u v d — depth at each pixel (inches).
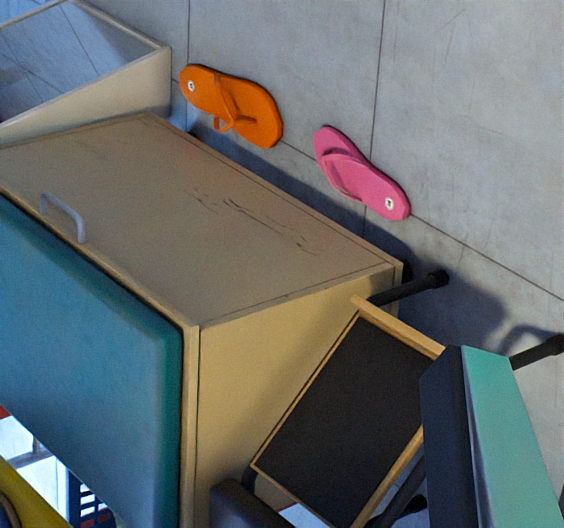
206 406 73.16
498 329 76.89
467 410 7.36
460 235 77.29
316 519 95.42
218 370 72.63
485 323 77.56
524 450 7.24
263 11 85.58
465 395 7.42
